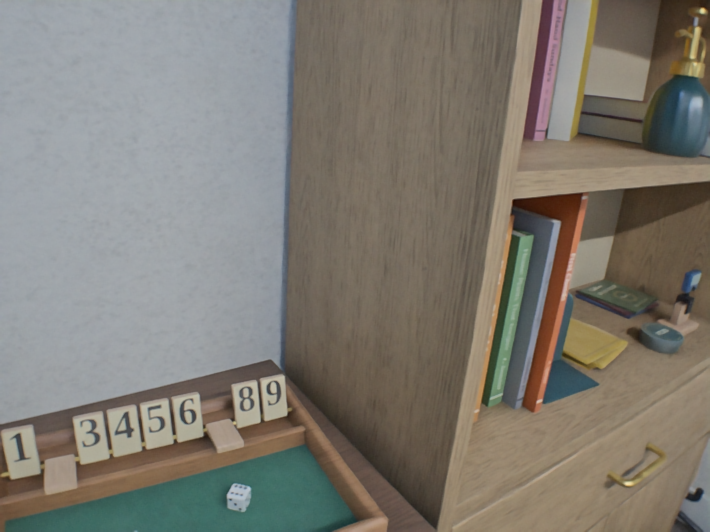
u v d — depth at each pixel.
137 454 0.484
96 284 0.551
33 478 0.440
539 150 0.521
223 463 0.478
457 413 0.427
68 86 0.476
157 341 0.612
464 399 0.422
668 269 0.988
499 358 0.615
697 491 1.285
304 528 0.418
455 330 0.416
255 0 0.547
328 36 0.509
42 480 0.439
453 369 0.424
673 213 0.965
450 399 0.432
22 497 0.395
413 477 0.491
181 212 0.579
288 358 0.690
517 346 0.620
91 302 0.554
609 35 0.861
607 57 0.876
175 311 0.613
